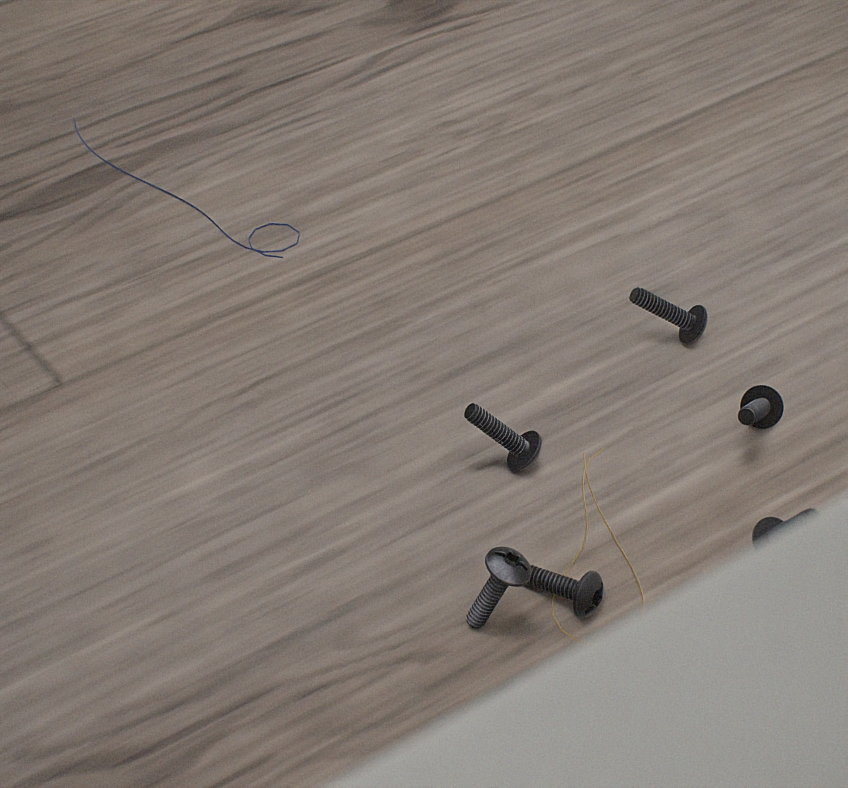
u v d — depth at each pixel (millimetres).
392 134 629
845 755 85
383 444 523
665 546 495
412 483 512
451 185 608
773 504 506
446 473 515
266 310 564
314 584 486
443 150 622
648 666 88
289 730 452
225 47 666
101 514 503
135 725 453
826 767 84
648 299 544
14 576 487
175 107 640
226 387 539
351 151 622
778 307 565
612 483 512
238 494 509
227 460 518
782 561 93
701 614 91
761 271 577
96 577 487
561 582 478
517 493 509
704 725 86
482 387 539
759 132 630
